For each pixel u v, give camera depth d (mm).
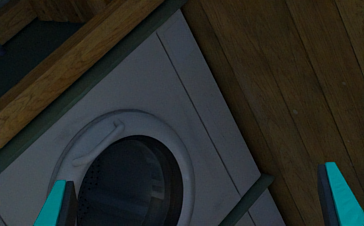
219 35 2268
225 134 2444
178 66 2293
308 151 2357
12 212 1998
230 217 2486
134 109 2209
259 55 2214
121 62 2161
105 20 2138
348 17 1910
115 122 2104
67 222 220
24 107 2010
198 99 2357
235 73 2336
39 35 2450
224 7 2175
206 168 2406
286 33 2085
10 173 1982
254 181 2549
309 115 2245
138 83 2206
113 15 2152
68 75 2083
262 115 2386
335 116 2176
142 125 2169
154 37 2223
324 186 221
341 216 207
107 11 2173
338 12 1922
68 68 2080
